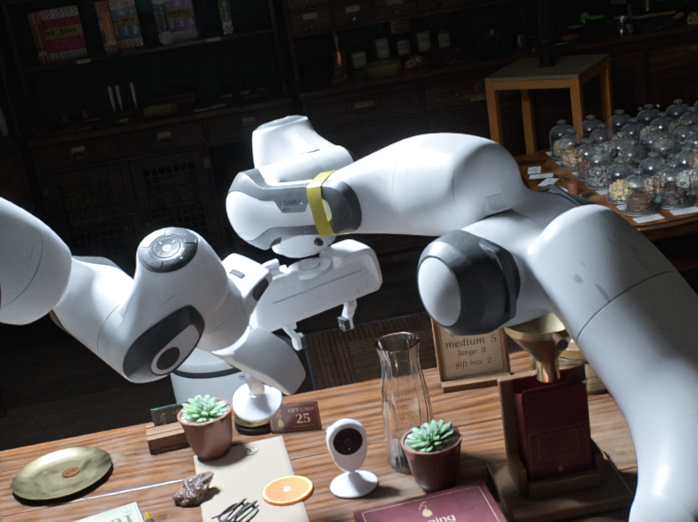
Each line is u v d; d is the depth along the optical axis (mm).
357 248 1546
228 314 1338
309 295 1528
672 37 5046
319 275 1513
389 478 1672
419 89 4970
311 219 1254
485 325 1035
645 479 873
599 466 1540
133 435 1933
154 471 1800
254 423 1859
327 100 4929
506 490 1560
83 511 1714
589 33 5236
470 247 1027
